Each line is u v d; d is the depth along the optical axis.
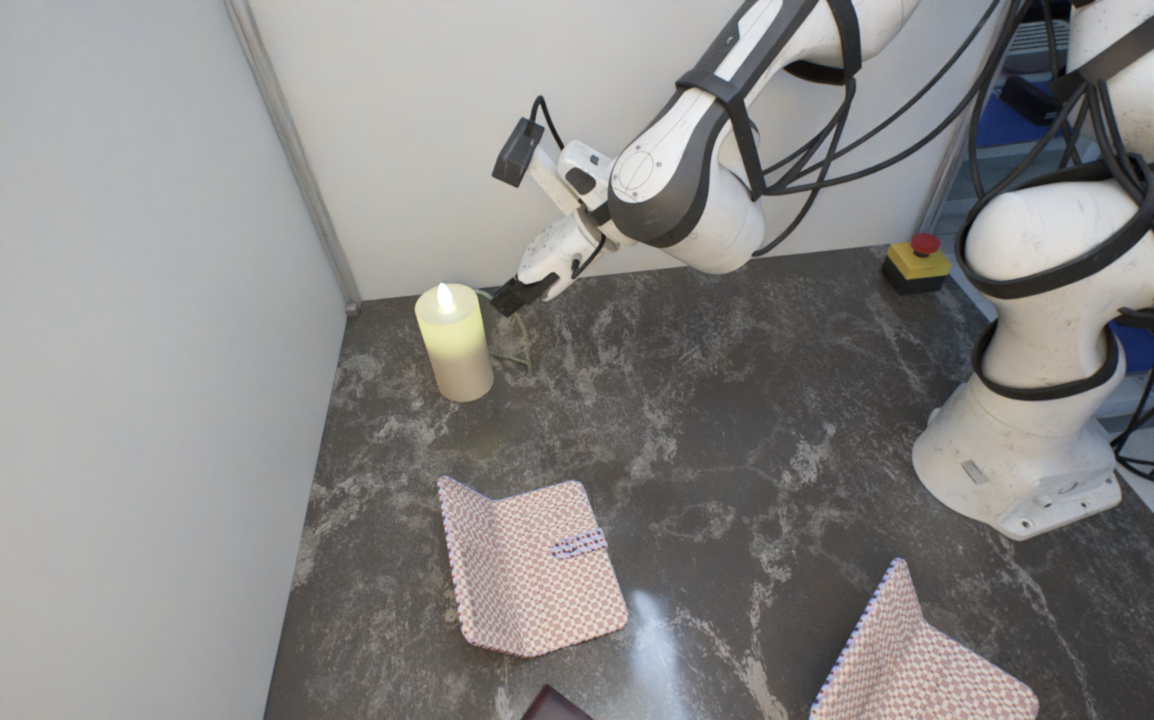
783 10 0.516
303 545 0.746
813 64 0.609
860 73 0.880
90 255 0.453
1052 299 0.520
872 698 0.574
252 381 0.676
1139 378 1.775
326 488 0.800
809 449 0.810
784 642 0.645
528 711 0.602
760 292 1.029
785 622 0.659
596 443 0.831
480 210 0.962
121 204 0.494
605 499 0.772
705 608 0.673
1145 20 0.479
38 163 0.414
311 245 0.903
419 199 0.937
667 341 0.959
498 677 0.634
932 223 1.059
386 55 0.791
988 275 0.537
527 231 0.998
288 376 0.771
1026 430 0.641
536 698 0.610
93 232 0.458
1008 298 0.531
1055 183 0.531
